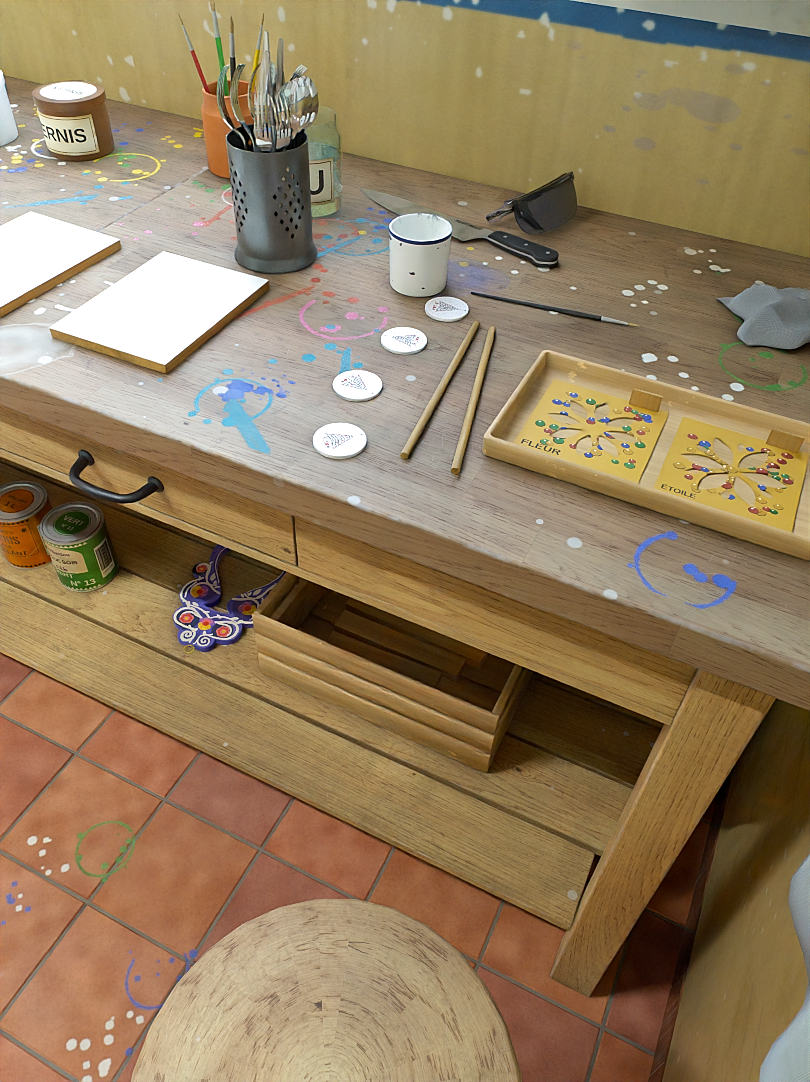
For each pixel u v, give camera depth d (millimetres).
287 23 1197
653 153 1089
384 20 1134
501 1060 673
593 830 1249
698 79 1014
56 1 1343
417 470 756
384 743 1342
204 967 715
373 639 1454
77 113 1177
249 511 859
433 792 1284
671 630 648
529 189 1194
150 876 1367
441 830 1241
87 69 1400
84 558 1489
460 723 1248
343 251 1051
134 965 1270
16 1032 1202
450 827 1245
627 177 1123
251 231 975
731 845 1226
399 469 756
